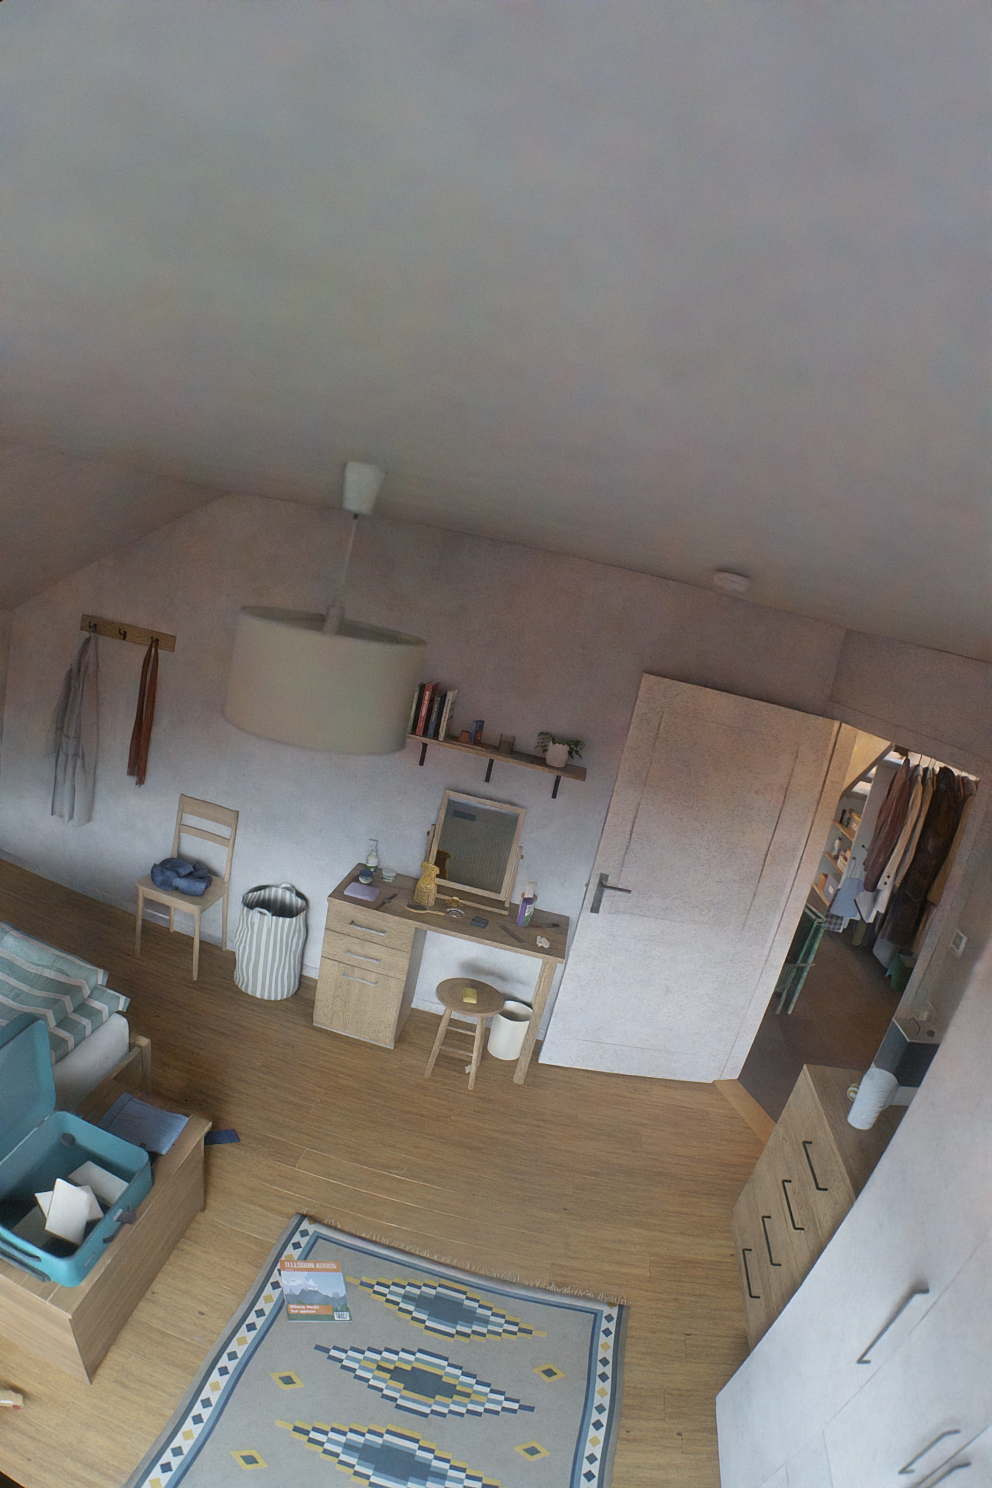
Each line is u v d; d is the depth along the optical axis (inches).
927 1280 44.94
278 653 56.93
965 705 108.91
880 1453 36.55
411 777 152.65
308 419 41.46
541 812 151.11
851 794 240.96
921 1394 37.03
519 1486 56.08
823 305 12.74
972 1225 43.05
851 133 6.98
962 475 20.59
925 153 6.75
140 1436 50.07
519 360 22.47
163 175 11.25
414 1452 58.94
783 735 137.64
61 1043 85.15
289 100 8.60
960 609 53.85
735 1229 106.04
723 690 143.62
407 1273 88.47
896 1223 53.63
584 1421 67.12
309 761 154.38
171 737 156.98
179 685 154.83
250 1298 76.48
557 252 13.65
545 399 27.01
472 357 23.14
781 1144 100.55
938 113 5.83
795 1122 98.69
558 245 13.28
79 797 155.51
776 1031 180.27
